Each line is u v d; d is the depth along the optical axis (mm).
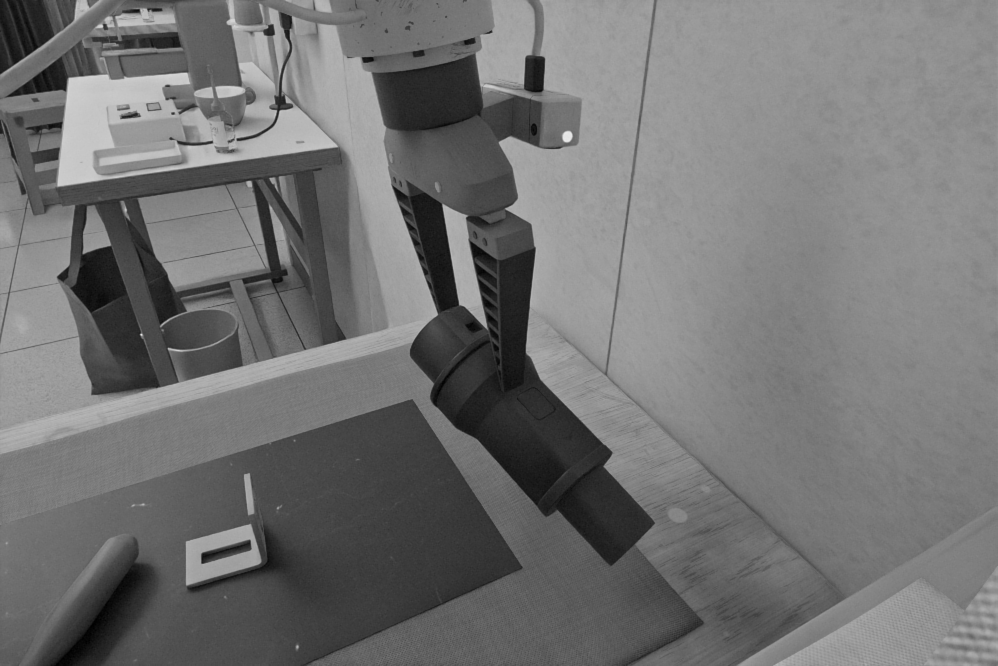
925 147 352
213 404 618
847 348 428
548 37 642
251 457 560
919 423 396
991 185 328
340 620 434
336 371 664
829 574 491
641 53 531
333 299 2010
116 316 1725
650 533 499
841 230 410
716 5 452
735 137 467
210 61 1651
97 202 1299
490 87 377
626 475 550
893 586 255
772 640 427
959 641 70
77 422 596
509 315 351
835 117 395
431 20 294
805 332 455
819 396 458
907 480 413
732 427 547
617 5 542
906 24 345
